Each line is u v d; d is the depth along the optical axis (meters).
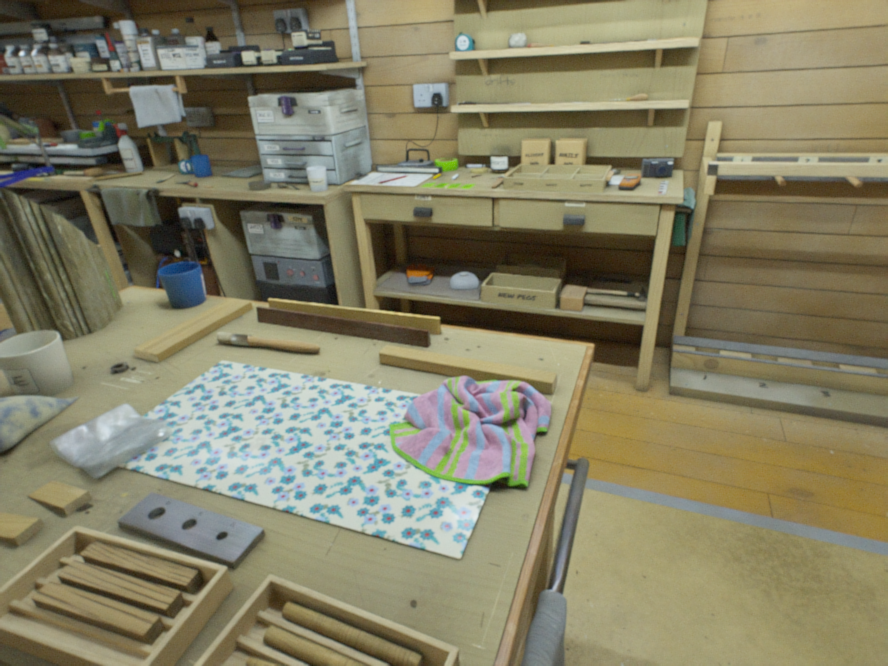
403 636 0.474
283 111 2.271
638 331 2.533
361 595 0.539
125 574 0.563
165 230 2.952
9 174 2.656
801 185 2.051
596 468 1.832
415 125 2.466
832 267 2.138
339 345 1.004
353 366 0.934
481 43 2.158
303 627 0.507
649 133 2.092
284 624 0.502
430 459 0.693
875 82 1.849
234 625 0.487
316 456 0.724
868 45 1.814
